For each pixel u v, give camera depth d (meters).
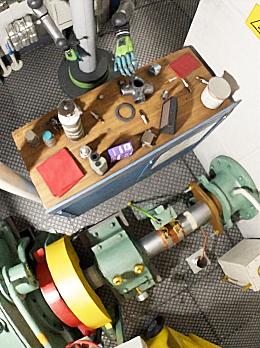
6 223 1.731
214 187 1.529
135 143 1.136
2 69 2.181
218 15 1.017
